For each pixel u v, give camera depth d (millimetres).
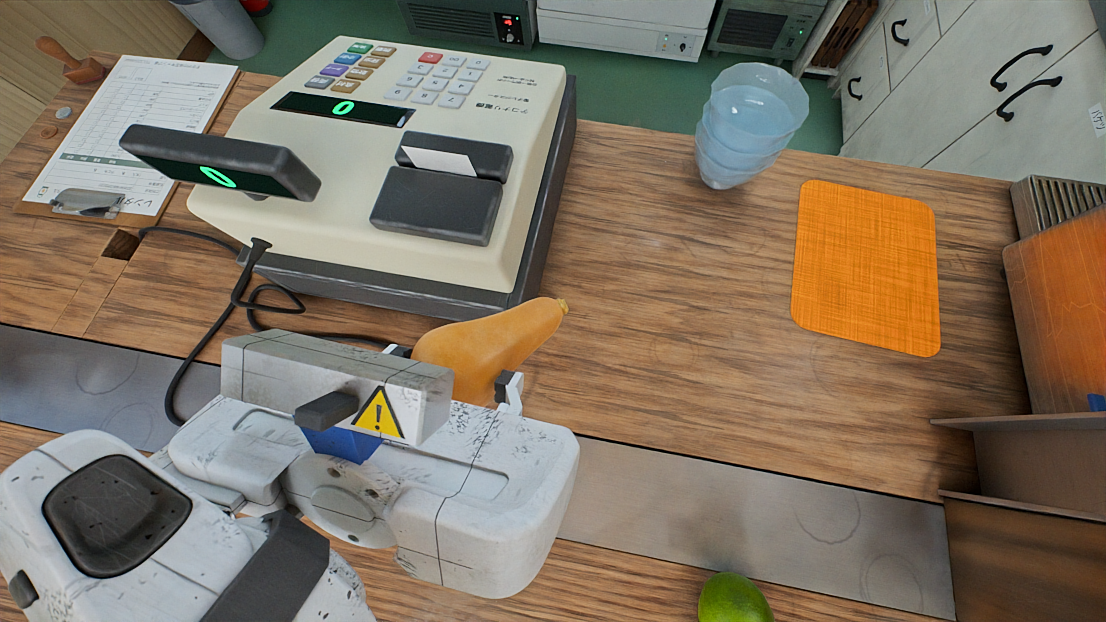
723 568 428
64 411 485
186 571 114
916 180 595
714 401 488
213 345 514
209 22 1717
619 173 601
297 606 121
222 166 314
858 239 561
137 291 539
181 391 492
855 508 447
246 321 524
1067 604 326
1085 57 781
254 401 158
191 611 109
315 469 174
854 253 553
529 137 404
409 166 374
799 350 509
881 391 492
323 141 394
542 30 1812
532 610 416
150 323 524
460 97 438
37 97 1386
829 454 468
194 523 121
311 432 165
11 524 104
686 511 446
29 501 103
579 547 435
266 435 196
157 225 573
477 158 366
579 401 489
